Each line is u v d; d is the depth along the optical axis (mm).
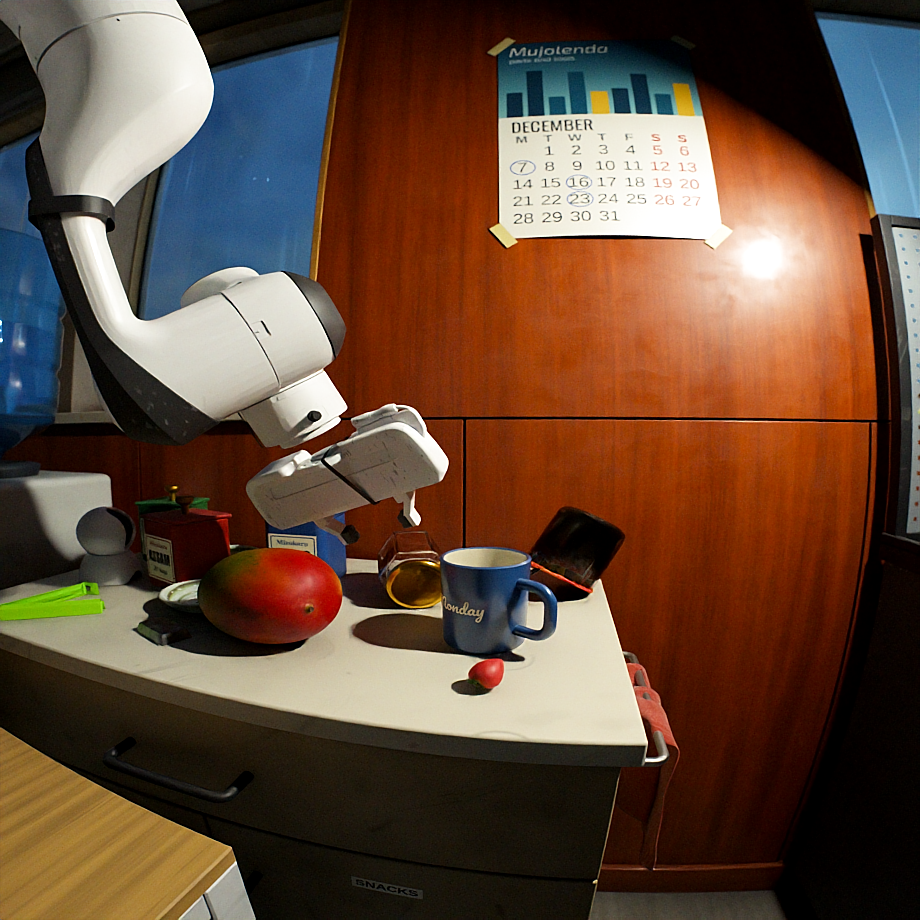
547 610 368
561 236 684
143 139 236
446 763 281
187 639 388
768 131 619
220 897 191
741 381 646
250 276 351
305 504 474
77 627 381
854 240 604
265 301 305
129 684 314
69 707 343
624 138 658
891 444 572
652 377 668
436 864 285
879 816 444
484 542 714
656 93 645
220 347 291
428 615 486
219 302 300
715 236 642
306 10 961
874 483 611
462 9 698
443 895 285
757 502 645
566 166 676
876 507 611
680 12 629
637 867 672
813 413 628
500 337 704
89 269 247
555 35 671
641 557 676
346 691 320
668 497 668
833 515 624
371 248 735
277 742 302
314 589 375
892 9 748
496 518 711
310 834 302
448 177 711
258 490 468
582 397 686
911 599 501
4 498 539
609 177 665
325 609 379
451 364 717
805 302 624
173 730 320
